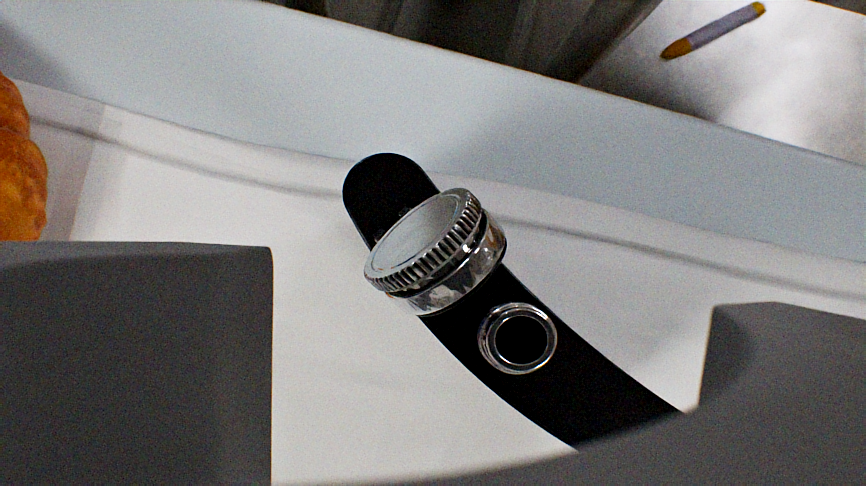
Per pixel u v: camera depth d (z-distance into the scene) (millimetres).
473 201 134
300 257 266
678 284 274
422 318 171
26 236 236
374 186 172
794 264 276
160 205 264
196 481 85
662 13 898
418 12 1144
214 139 266
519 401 172
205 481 86
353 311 267
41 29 265
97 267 69
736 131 279
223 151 266
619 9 348
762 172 278
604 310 272
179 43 268
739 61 900
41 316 64
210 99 268
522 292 173
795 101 902
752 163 278
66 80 265
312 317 266
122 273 71
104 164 264
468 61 274
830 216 279
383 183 172
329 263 267
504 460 268
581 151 274
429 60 273
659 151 276
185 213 265
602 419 173
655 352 272
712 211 276
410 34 1142
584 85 889
